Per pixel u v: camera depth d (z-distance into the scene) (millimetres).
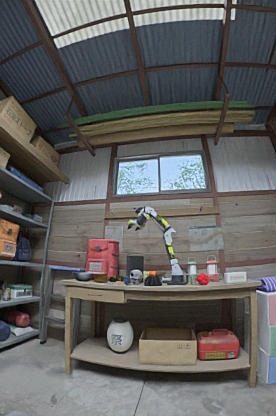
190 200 1920
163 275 1551
